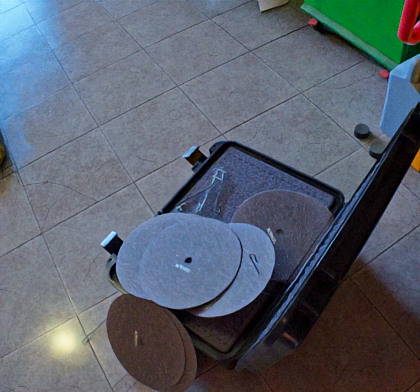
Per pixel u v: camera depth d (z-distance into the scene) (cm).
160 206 123.6
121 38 175.5
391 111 119.2
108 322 97.7
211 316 82.1
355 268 104.7
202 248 92.9
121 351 97.0
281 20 168.2
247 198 104.0
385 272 102.9
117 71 162.5
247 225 93.8
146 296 89.4
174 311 90.0
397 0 114.6
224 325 86.8
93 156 138.5
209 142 135.0
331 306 100.1
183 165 131.1
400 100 113.5
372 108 134.5
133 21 182.1
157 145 137.2
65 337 104.2
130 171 132.6
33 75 170.0
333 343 94.9
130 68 162.4
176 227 99.0
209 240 93.8
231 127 137.5
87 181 132.7
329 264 56.4
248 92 145.8
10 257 120.2
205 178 109.1
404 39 95.9
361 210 58.8
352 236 58.4
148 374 93.3
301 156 127.2
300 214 98.3
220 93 147.3
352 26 138.0
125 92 154.5
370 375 89.3
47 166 138.9
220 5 180.3
